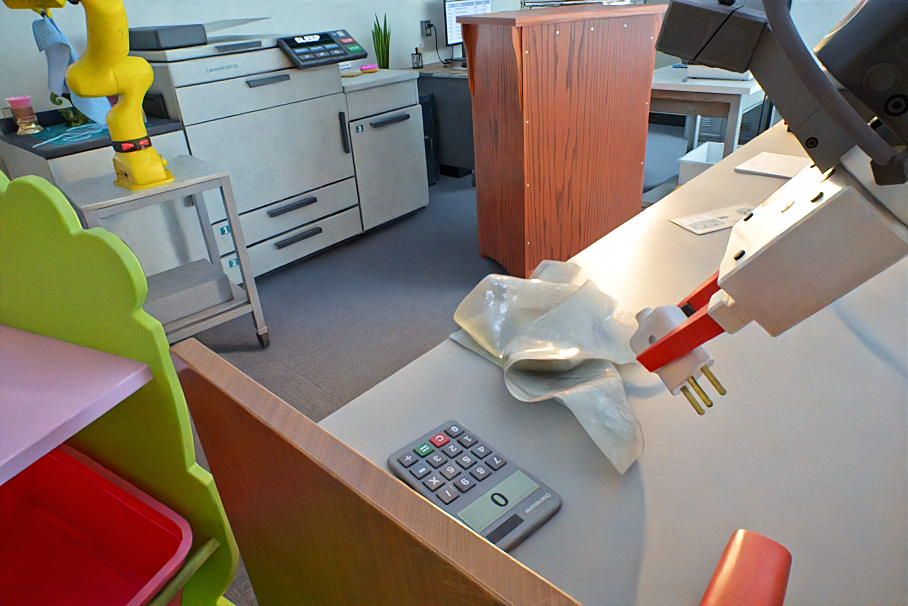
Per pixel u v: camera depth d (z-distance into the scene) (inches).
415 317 96.71
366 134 118.41
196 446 71.80
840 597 13.73
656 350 12.93
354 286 108.44
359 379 82.23
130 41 93.50
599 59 87.21
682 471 17.64
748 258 10.45
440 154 160.39
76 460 22.30
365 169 120.70
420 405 21.37
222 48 91.99
